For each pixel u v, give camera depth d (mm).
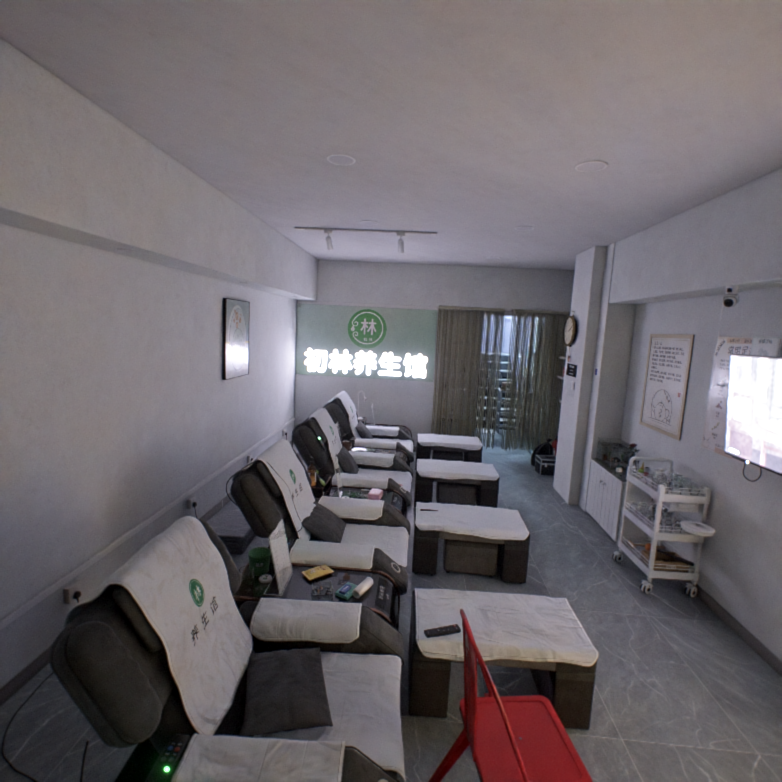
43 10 1439
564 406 5261
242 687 1753
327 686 1777
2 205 1636
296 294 5546
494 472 4620
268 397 5613
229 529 3626
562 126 2050
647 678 2449
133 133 2332
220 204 3361
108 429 2708
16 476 2096
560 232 4111
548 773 1423
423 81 1738
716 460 3162
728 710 2261
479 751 1483
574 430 4888
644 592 3261
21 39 1599
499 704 1284
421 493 4578
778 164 2350
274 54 1612
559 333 6399
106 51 1646
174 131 2320
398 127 2144
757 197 2549
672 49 1474
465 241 4729
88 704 1249
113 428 2753
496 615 2266
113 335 2704
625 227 3811
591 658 2016
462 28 1424
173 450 3458
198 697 1513
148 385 3086
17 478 2102
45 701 2113
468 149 2359
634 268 3984
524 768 1326
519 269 6375
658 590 3325
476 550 3345
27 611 2201
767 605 2645
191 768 1303
